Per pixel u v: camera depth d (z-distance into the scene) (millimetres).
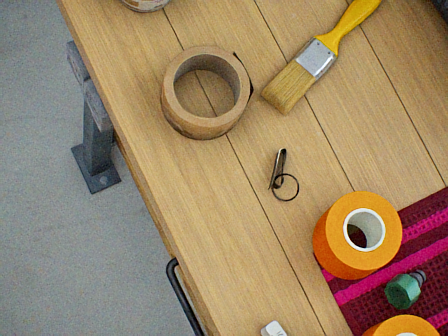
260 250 1105
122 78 1137
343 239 1052
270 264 1102
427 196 1147
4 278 1827
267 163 1133
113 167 1908
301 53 1161
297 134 1148
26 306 1819
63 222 1872
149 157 1116
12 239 1849
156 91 1138
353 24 1184
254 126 1143
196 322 1157
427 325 1040
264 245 1107
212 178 1119
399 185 1149
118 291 1851
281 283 1098
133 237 1883
